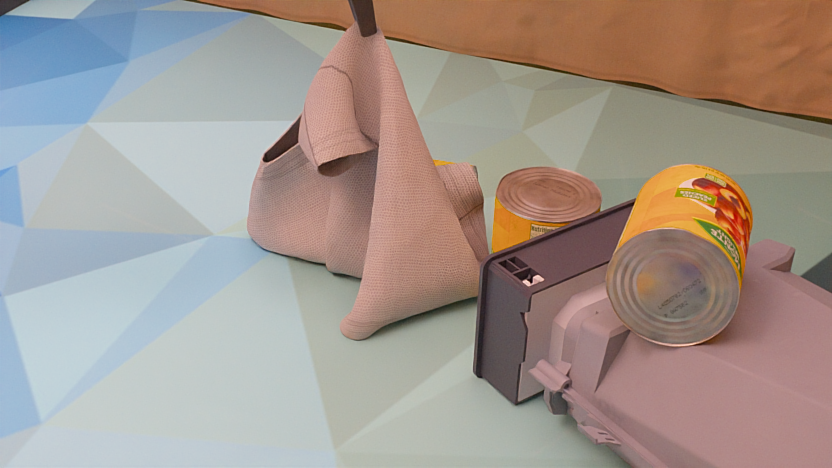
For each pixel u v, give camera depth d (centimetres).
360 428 78.2
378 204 84.8
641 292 68.8
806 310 71.8
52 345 84.5
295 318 88.0
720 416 66.4
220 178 104.8
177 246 95.6
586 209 83.0
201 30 131.8
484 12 125.4
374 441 77.2
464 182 89.2
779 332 69.7
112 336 85.6
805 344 68.2
